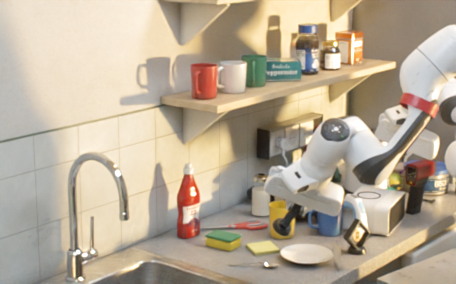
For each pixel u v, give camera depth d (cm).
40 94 228.7
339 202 222.8
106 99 247.2
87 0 236.6
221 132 288.5
